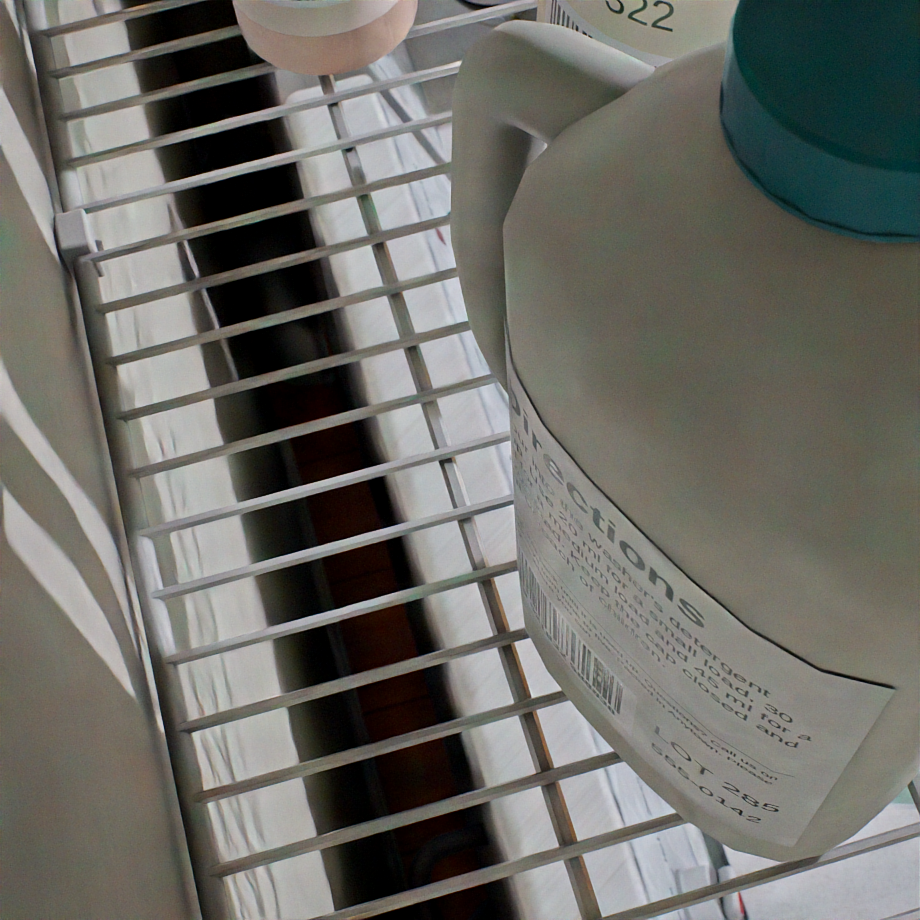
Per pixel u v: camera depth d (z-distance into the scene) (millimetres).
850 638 262
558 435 302
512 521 921
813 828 379
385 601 460
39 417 407
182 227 1271
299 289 2092
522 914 850
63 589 376
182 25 2119
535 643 442
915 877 971
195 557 687
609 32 418
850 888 970
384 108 1102
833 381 230
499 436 485
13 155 485
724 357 241
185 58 2176
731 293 234
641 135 250
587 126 275
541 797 842
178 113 1810
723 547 266
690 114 239
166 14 2093
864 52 209
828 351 228
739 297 234
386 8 538
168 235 528
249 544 1036
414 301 998
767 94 207
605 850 826
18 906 262
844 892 969
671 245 241
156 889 386
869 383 228
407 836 1917
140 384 660
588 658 387
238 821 581
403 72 1244
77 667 367
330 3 522
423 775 1953
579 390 275
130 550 474
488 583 466
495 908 1603
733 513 254
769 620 275
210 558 752
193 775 439
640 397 258
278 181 2089
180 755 441
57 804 310
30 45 603
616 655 363
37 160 535
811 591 255
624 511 295
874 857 978
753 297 232
